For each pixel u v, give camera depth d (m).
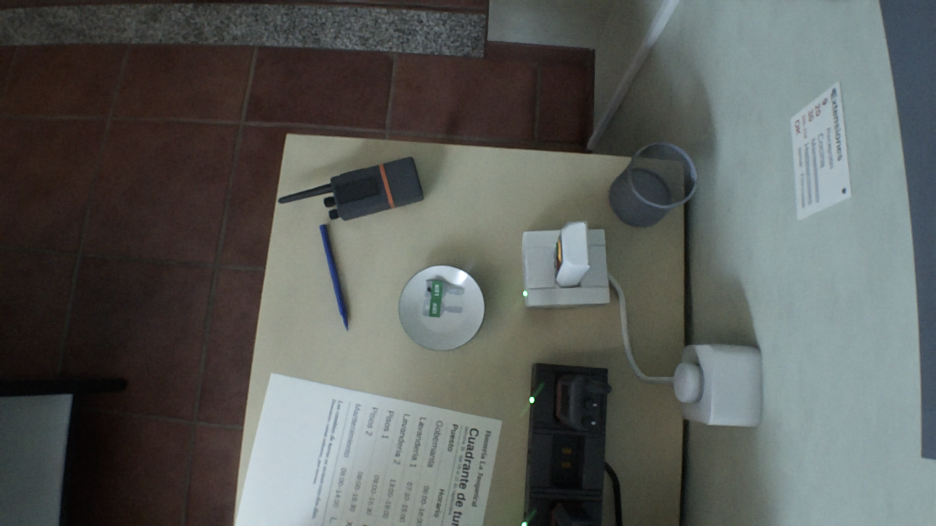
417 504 0.655
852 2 0.405
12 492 1.126
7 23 1.624
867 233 0.383
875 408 0.358
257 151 1.529
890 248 0.357
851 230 0.402
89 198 1.505
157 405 1.391
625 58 1.152
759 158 0.557
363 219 0.726
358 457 0.665
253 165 1.521
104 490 1.345
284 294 0.706
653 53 0.953
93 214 1.493
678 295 0.706
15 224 1.488
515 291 0.707
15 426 1.156
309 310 0.702
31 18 1.626
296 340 0.694
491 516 0.653
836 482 0.390
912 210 0.249
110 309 1.440
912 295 0.333
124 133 1.542
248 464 0.664
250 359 1.416
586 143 1.484
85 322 1.433
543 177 0.738
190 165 1.522
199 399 1.396
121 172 1.518
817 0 0.455
